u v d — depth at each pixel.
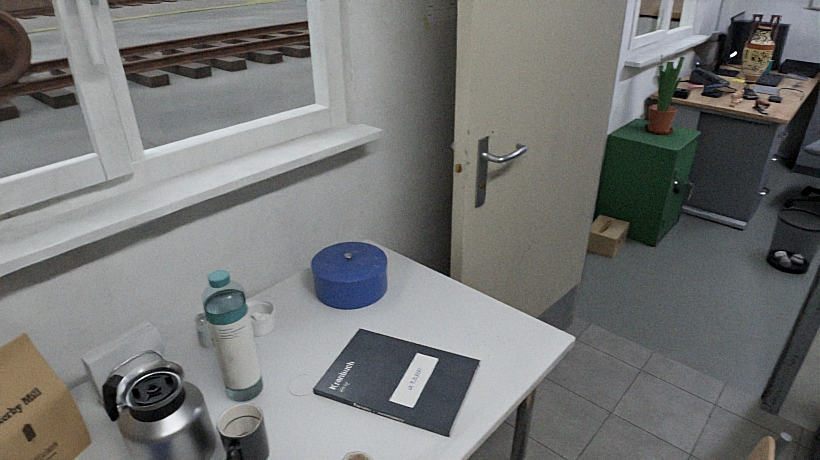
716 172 3.195
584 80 1.681
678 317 2.421
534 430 1.870
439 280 1.426
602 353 2.219
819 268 1.663
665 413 1.919
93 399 1.051
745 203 3.140
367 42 1.412
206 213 1.215
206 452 0.907
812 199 3.335
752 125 2.958
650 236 2.984
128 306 1.140
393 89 1.546
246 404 0.921
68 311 1.042
